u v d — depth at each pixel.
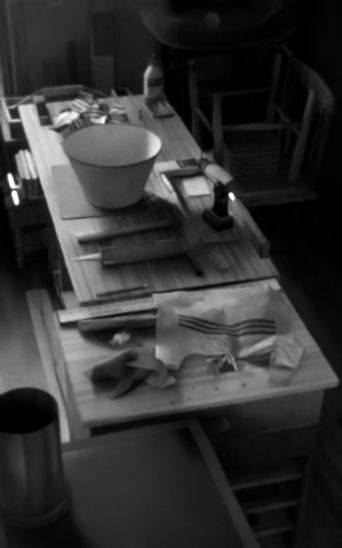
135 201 2.883
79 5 3.892
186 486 1.926
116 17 3.963
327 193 4.078
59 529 1.828
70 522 1.843
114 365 2.170
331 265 4.029
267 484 2.574
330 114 3.445
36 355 3.489
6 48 3.844
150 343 2.324
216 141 3.444
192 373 2.232
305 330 2.379
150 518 1.854
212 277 2.571
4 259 4.024
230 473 2.441
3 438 1.712
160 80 3.513
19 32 3.894
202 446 2.023
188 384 2.199
